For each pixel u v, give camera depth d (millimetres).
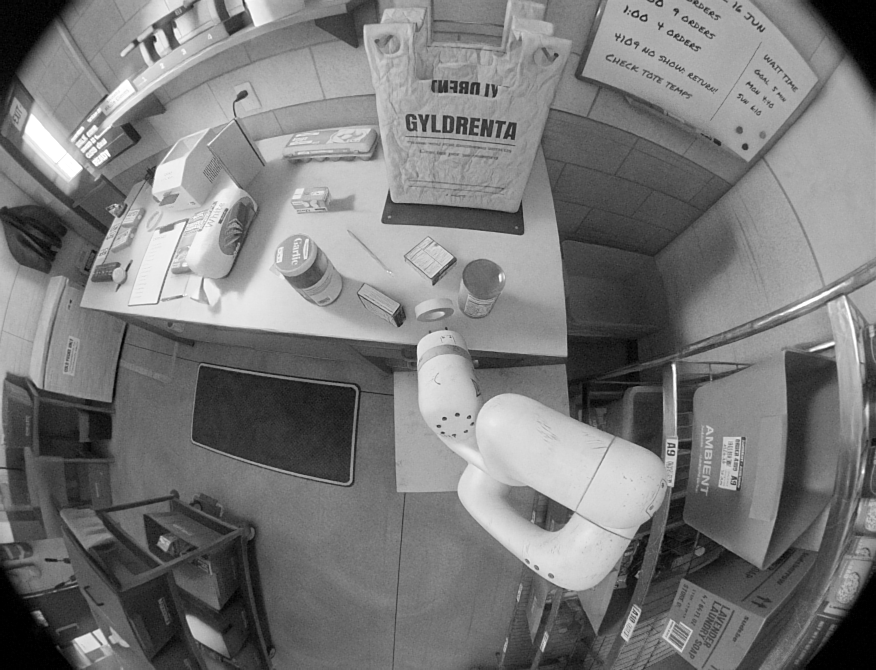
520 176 508
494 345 544
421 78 425
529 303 569
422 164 504
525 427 235
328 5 236
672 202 834
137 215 650
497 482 367
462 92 455
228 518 1148
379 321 556
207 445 1264
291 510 1200
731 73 236
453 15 380
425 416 309
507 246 607
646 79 410
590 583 185
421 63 389
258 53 418
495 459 249
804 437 281
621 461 178
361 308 563
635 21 262
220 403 1340
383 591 1078
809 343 331
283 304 566
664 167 691
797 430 314
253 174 676
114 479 1088
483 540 1180
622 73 425
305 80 551
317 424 1331
